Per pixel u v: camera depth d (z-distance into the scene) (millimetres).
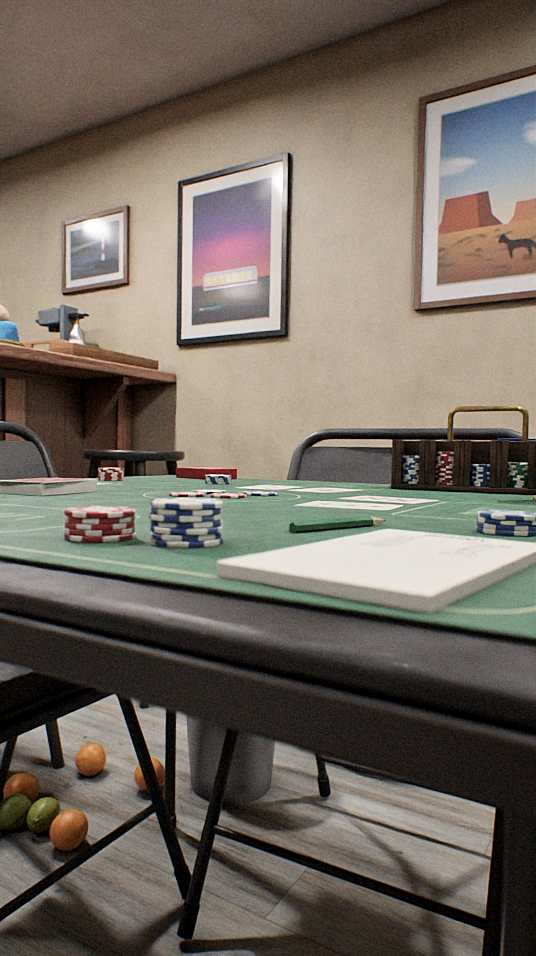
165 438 2601
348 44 2135
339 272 2176
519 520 396
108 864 1168
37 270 2979
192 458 2531
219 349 2447
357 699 171
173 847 1078
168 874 1144
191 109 2485
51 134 2829
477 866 1180
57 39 2170
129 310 2684
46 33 2139
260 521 457
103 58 2271
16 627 244
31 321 3011
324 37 2136
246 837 1001
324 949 977
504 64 1880
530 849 181
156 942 985
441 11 1972
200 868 1006
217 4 1987
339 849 1224
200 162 2469
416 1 1959
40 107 2606
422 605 202
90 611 223
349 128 2142
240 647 190
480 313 1936
